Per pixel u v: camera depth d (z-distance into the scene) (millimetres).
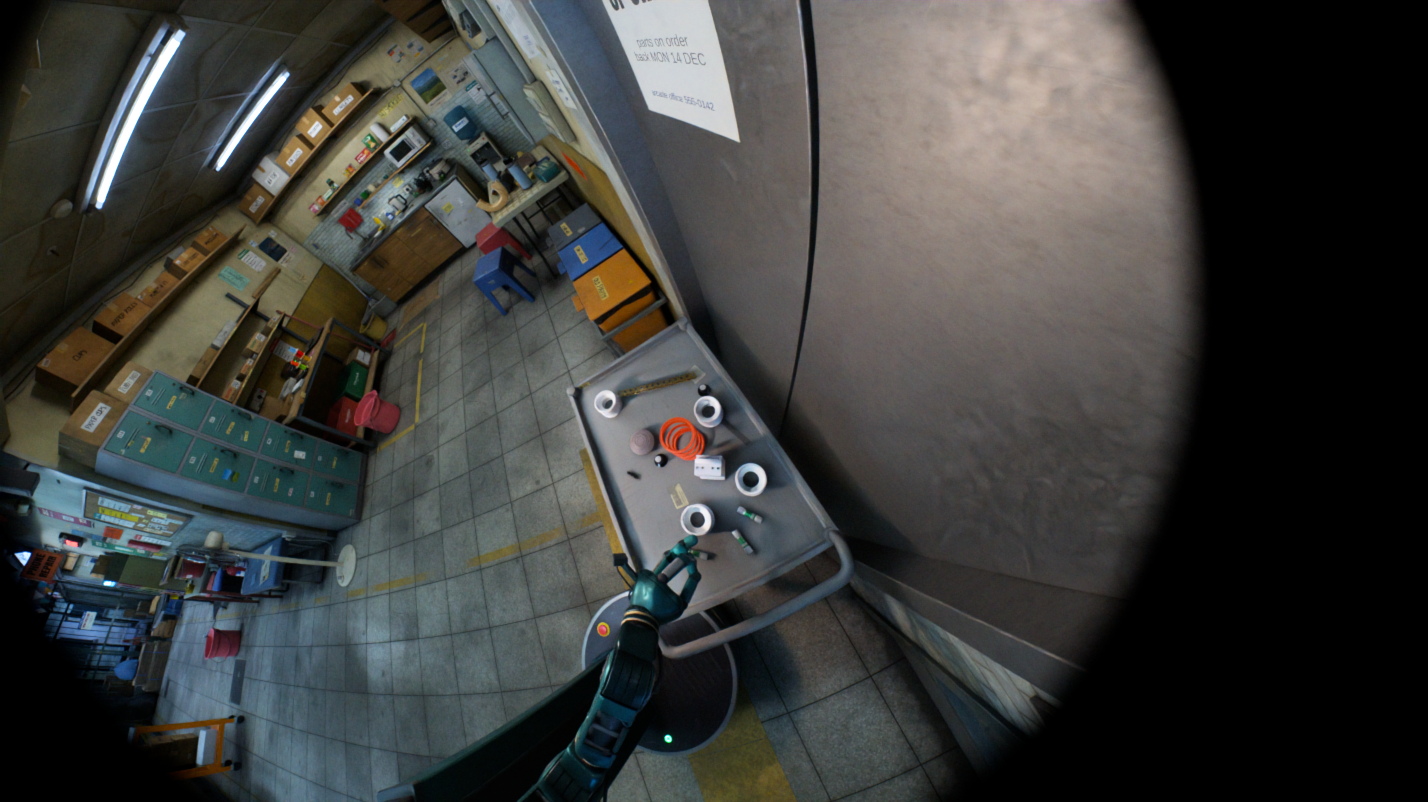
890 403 272
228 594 1505
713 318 956
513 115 1031
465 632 1163
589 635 806
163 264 1705
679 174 510
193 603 2649
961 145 101
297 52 1647
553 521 1365
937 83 95
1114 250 53
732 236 467
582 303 1363
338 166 3039
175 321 1662
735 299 639
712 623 688
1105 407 67
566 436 1627
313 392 2634
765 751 495
